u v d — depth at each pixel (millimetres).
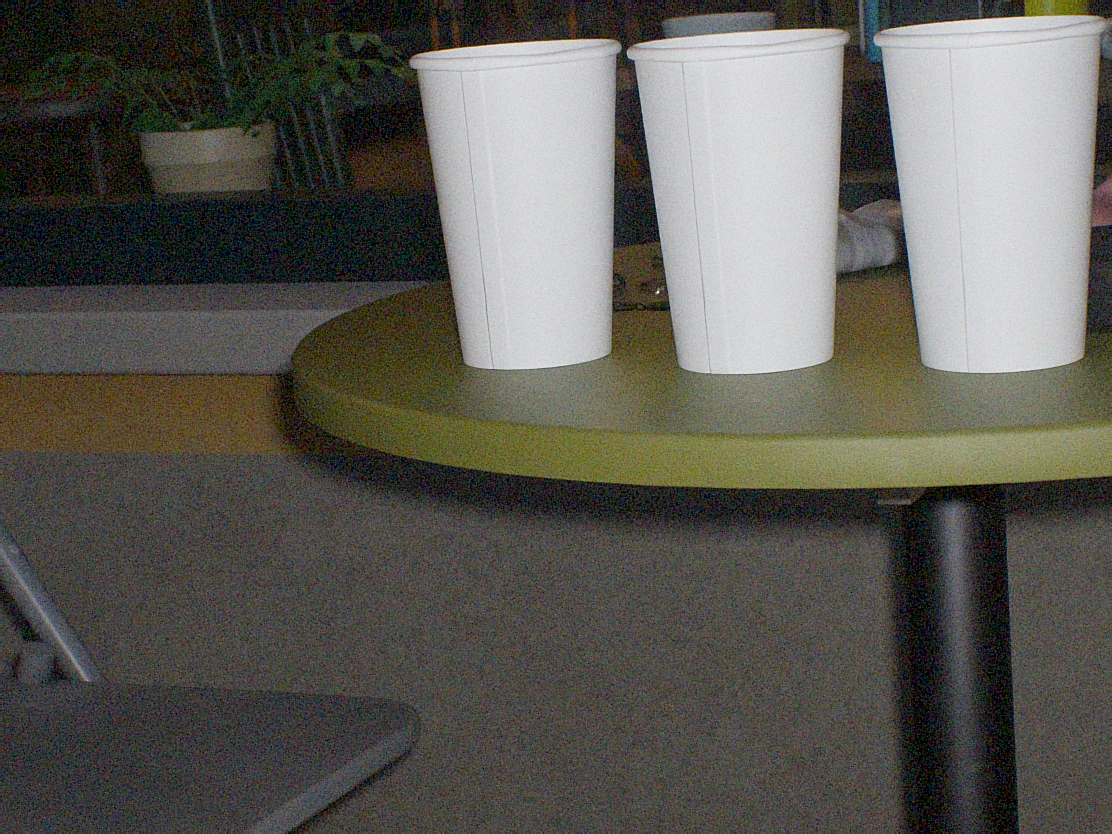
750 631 1971
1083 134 1021
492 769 2078
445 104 1100
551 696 2046
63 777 1478
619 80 2432
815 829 1984
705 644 1987
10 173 5276
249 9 2771
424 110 1119
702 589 1979
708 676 1992
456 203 1111
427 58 1100
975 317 1028
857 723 1954
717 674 1988
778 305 1061
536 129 1090
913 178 1032
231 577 2134
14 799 1446
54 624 1680
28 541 2201
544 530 2019
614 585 2006
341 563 2092
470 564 2049
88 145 2942
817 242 1065
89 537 2178
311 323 2015
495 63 1080
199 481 2127
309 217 2155
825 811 1978
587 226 1110
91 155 2942
